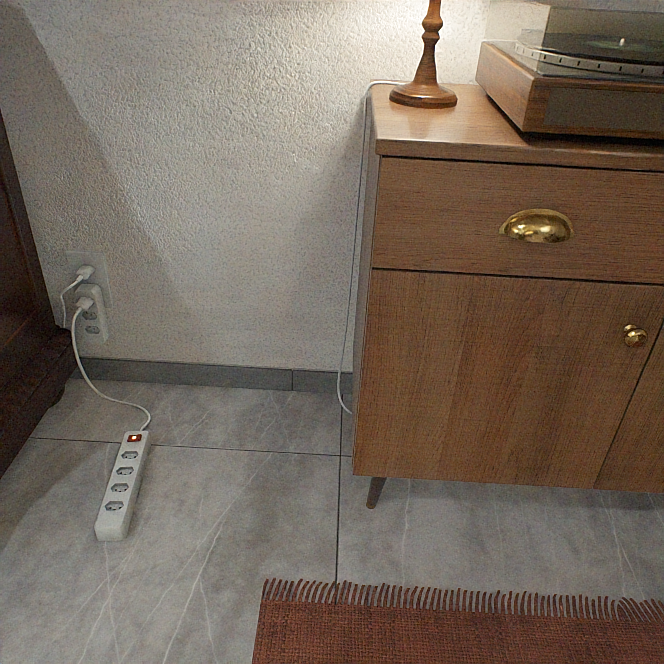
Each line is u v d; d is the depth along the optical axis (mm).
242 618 1005
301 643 970
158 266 1346
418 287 856
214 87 1127
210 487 1244
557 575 1106
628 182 760
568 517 1223
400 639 983
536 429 1000
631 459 1032
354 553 1125
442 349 915
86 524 1151
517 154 741
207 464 1299
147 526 1153
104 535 1110
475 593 1066
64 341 1387
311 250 1311
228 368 1490
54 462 1282
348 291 1259
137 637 969
